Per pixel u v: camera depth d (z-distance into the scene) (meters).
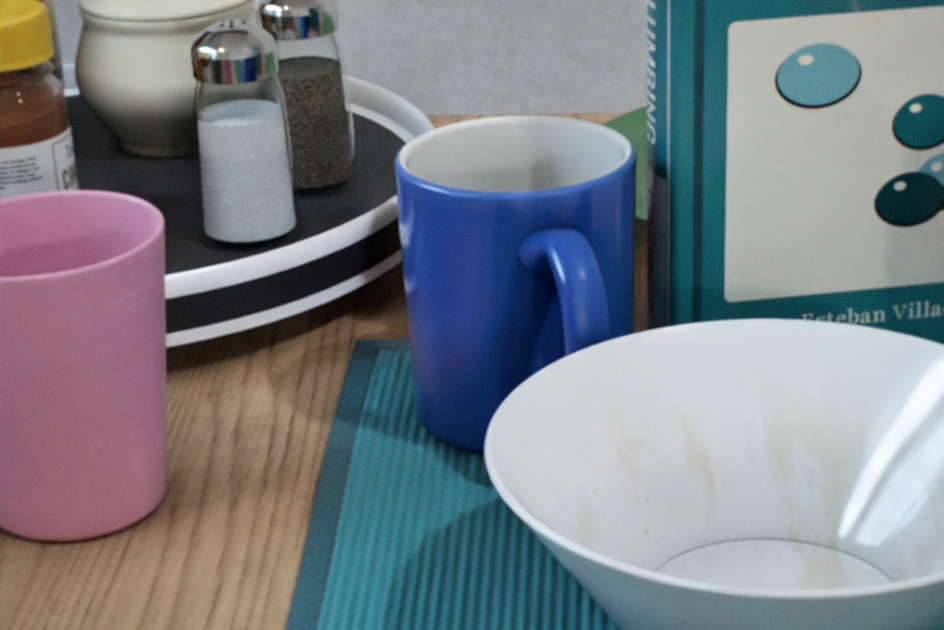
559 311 0.617
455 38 1.237
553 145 0.668
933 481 0.546
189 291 0.703
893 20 0.622
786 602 0.444
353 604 0.564
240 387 0.708
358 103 0.916
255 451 0.662
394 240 0.767
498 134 0.669
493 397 0.629
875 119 0.635
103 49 0.839
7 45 0.691
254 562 0.594
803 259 0.651
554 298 0.614
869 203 0.646
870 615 0.453
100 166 0.856
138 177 0.840
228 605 0.572
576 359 0.563
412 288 0.636
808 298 0.657
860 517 0.559
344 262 0.742
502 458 0.514
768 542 0.566
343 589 0.572
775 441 0.573
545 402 0.549
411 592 0.569
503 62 1.241
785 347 0.578
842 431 0.568
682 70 0.618
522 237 0.604
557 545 0.470
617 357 0.570
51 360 0.576
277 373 0.718
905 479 0.553
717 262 0.647
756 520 0.569
